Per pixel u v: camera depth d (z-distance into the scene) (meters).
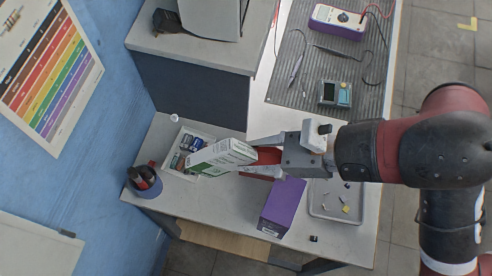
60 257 0.496
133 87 0.871
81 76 0.642
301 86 1.084
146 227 1.258
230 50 0.749
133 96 0.883
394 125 0.424
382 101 1.065
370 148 0.427
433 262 0.611
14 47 0.474
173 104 0.979
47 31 0.528
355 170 0.445
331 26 1.138
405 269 1.643
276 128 1.030
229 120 0.975
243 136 1.019
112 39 0.718
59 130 0.617
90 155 0.746
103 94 0.737
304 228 0.910
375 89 1.082
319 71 1.110
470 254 0.575
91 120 0.716
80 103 0.660
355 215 0.921
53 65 0.560
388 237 1.703
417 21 2.264
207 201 0.939
